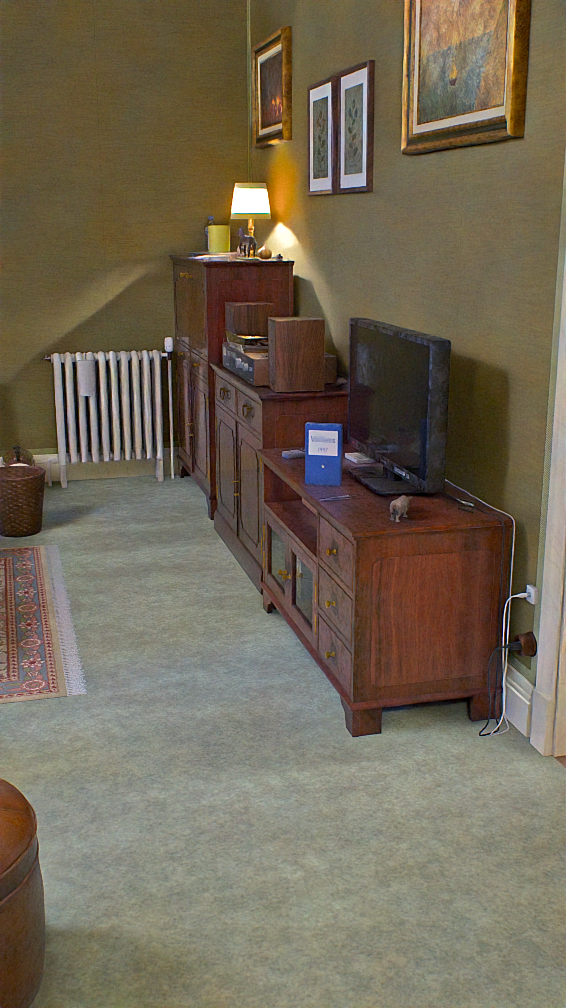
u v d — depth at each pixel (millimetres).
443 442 2954
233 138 5715
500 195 2958
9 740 2970
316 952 2111
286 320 3883
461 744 2944
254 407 4071
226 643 3647
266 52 5186
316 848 2459
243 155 5751
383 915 2223
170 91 5571
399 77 3621
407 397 3083
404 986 2019
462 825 2552
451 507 3049
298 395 3946
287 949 2120
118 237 5689
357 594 2873
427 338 2922
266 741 2961
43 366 5758
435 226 3408
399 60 3611
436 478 2977
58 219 5587
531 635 2935
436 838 2498
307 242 4822
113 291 5754
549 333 2743
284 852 2443
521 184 2836
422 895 2288
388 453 3270
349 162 4124
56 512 5285
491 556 2949
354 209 4163
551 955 2104
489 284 3060
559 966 2073
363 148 3957
